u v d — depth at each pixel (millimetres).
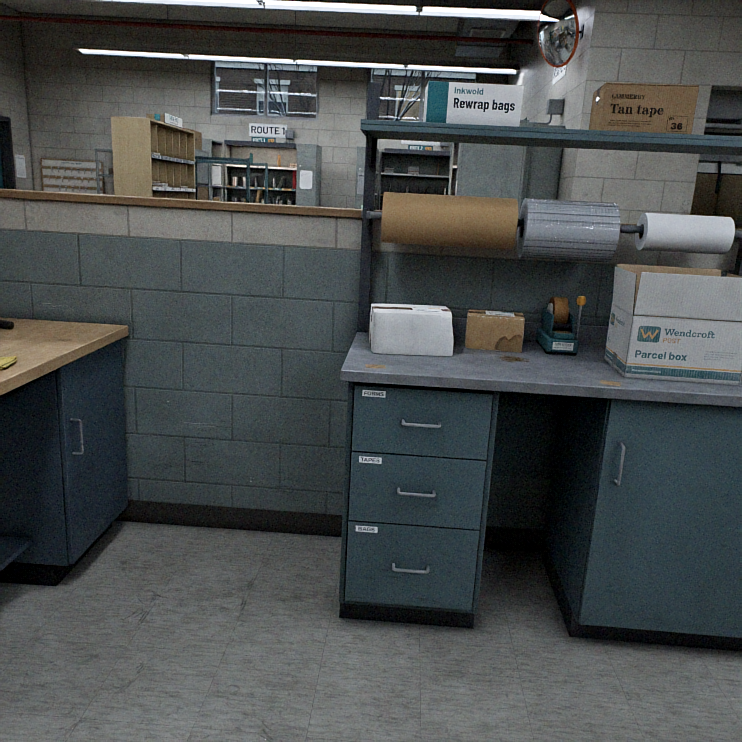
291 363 2708
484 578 2626
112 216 2605
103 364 2530
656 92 2118
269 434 2789
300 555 2720
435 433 2073
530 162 5044
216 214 2580
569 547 2369
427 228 2278
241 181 8965
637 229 2306
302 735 1822
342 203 8969
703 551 2118
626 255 2530
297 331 2674
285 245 2594
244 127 8804
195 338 2706
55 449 2287
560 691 2039
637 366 2082
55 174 9078
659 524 2104
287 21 8299
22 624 2216
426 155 8711
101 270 2659
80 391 2363
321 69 8577
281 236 2586
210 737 1800
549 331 2401
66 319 2717
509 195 4871
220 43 8571
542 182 5074
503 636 2281
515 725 1897
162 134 4714
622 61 4411
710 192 12996
